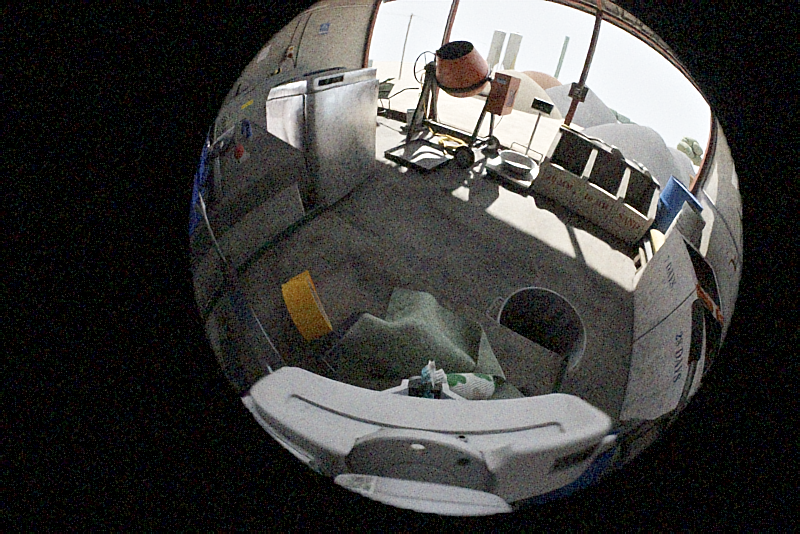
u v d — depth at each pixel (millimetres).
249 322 207
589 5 1041
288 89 843
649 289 1253
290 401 63
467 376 186
